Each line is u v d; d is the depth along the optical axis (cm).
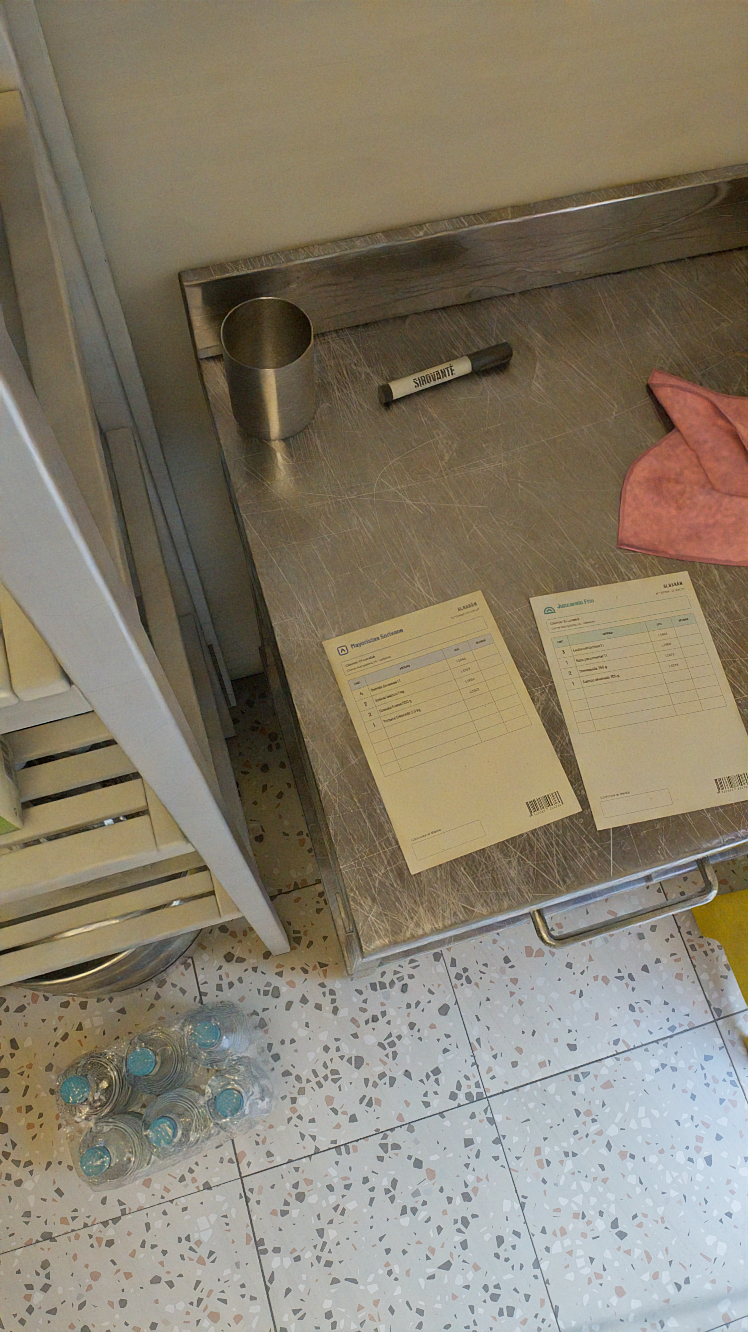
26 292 47.3
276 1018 150.6
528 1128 145.6
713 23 75.1
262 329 84.8
